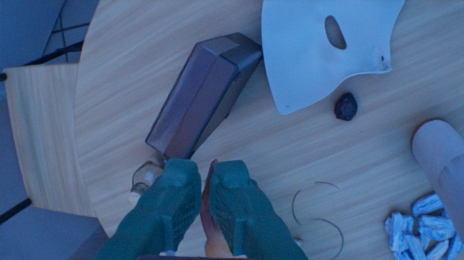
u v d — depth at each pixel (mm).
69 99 805
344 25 373
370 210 436
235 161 186
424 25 361
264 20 367
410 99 388
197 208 190
